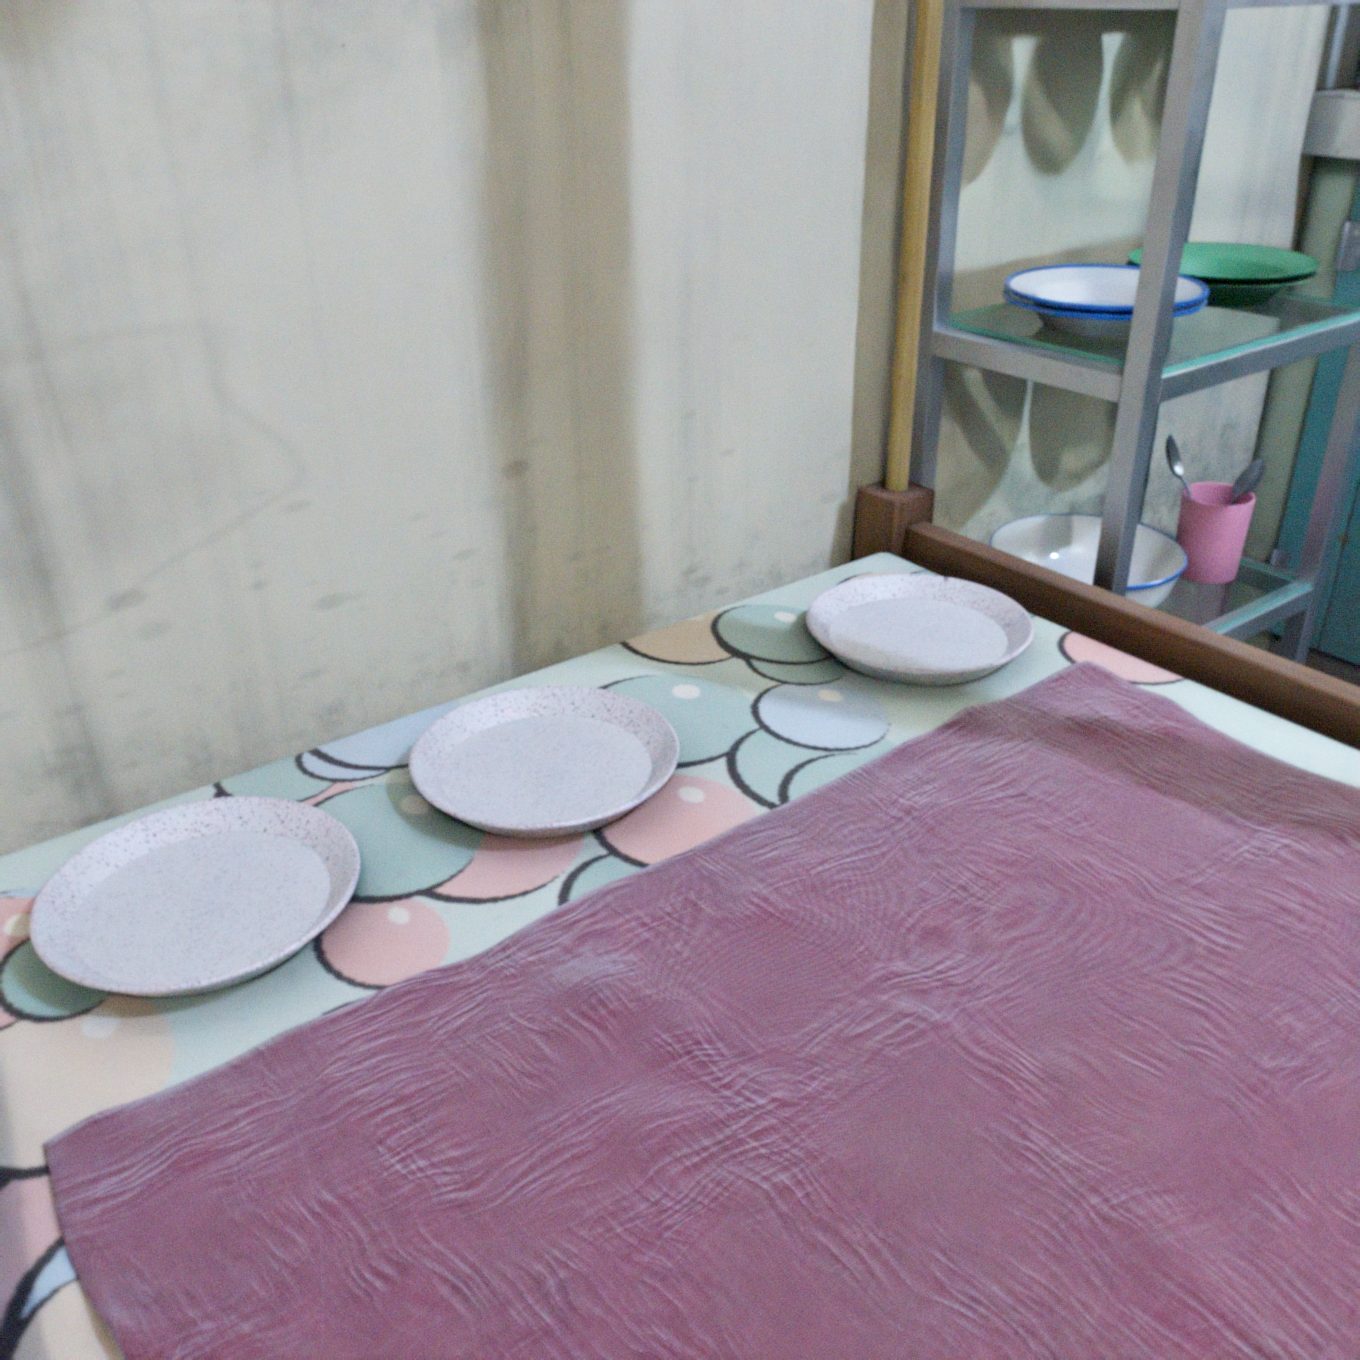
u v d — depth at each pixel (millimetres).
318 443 1002
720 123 1119
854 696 1082
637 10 1031
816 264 1246
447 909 839
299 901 833
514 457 1117
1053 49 1335
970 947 798
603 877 867
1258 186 1655
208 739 1039
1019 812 926
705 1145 663
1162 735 1015
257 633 1030
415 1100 694
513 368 1084
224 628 1012
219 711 1035
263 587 1019
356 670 1099
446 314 1028
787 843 896
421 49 938
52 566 914
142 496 935
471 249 1020
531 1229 621
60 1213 631
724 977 777
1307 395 1810
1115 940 803
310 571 1039
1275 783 953
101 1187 645
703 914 830
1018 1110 683
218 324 922
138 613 965
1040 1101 688
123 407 904
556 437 1136
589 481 1176
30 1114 690
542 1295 590
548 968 784
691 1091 696
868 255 1284
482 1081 706
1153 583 1348
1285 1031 732
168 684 1000
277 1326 578
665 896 846
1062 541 1529
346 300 973
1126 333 1257
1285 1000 754
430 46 941
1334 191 1699
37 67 798
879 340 1338
